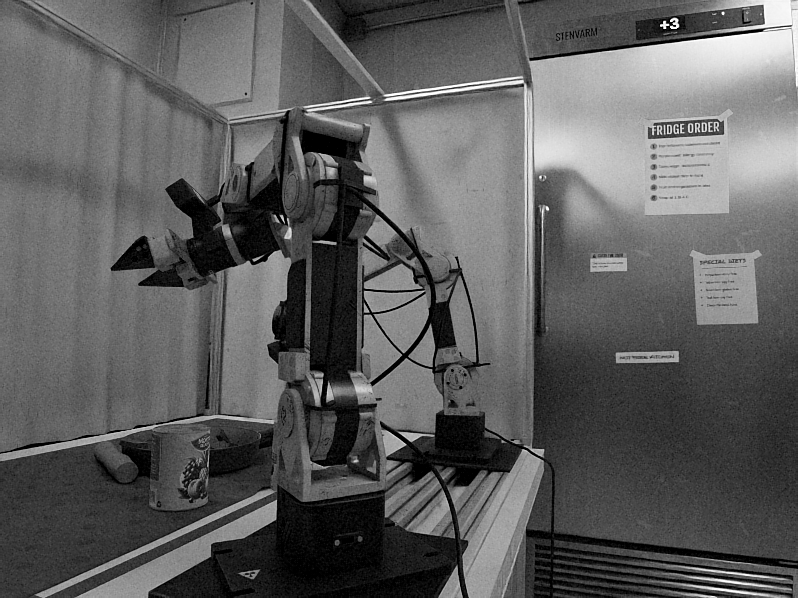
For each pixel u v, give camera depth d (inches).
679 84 57.54
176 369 55.05
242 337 59.40
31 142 39.87
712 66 56.52
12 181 38.31
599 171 59.74
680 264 56.15
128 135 48.87
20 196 38.90
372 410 17.74
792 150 53.31
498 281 49.88
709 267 55.15
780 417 51.85
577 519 57.55
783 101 53.91
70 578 18.61
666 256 56.69
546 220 61.32
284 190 18.97
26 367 39.64
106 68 46.37
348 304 18.79
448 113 52.92
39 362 40.93
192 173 57.06
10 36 38.10
